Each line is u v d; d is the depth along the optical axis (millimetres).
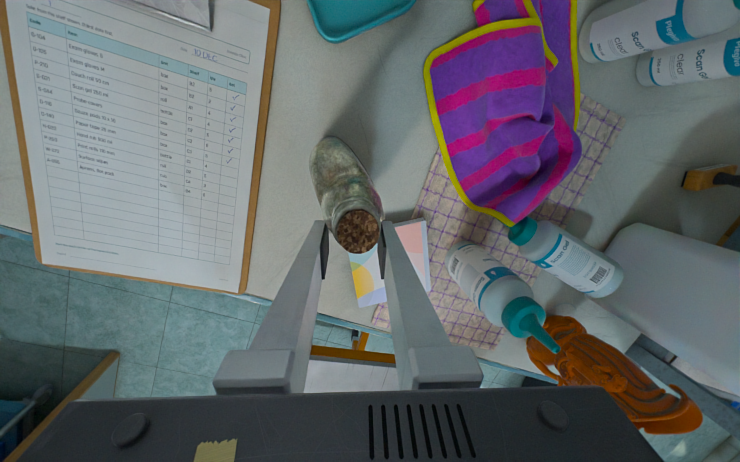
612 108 337
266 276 348
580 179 361
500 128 318
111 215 291
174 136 274
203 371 1413
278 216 323
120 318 1242
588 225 395
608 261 330
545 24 289
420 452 56
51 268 1120
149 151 275
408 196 338
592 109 329
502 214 319
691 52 270
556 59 289
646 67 325
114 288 1189
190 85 261
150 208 294
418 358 81
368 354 691
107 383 1265
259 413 61
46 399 1272
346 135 302
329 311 381
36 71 240
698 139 371
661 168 379
